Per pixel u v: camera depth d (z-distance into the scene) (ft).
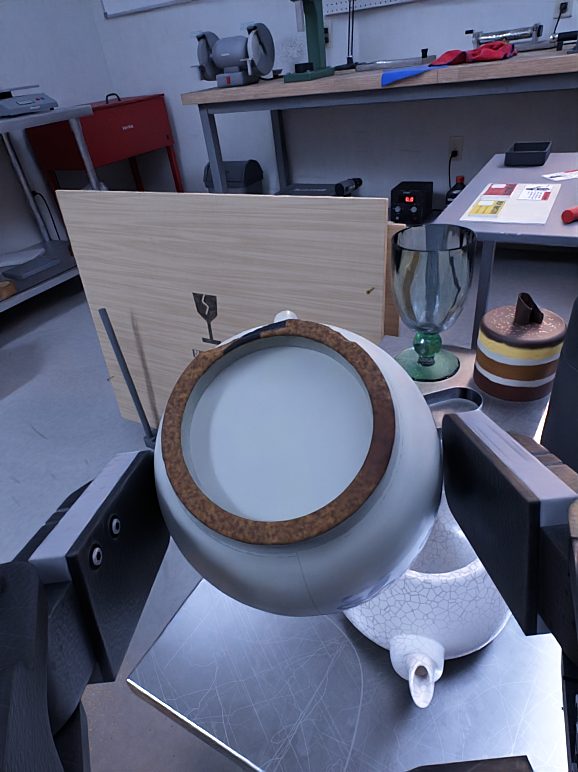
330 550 0.244
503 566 0.243
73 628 0.209
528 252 8.323
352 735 0.939
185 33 9.318
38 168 9.736
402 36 7.629
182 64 9.702
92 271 4.501
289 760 0.918
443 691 0.984
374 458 0.240
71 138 8.727
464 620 0.915
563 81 5.194
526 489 0.214
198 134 10.417
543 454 0.272
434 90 5.821
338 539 0.243
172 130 10.683
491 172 2.871
